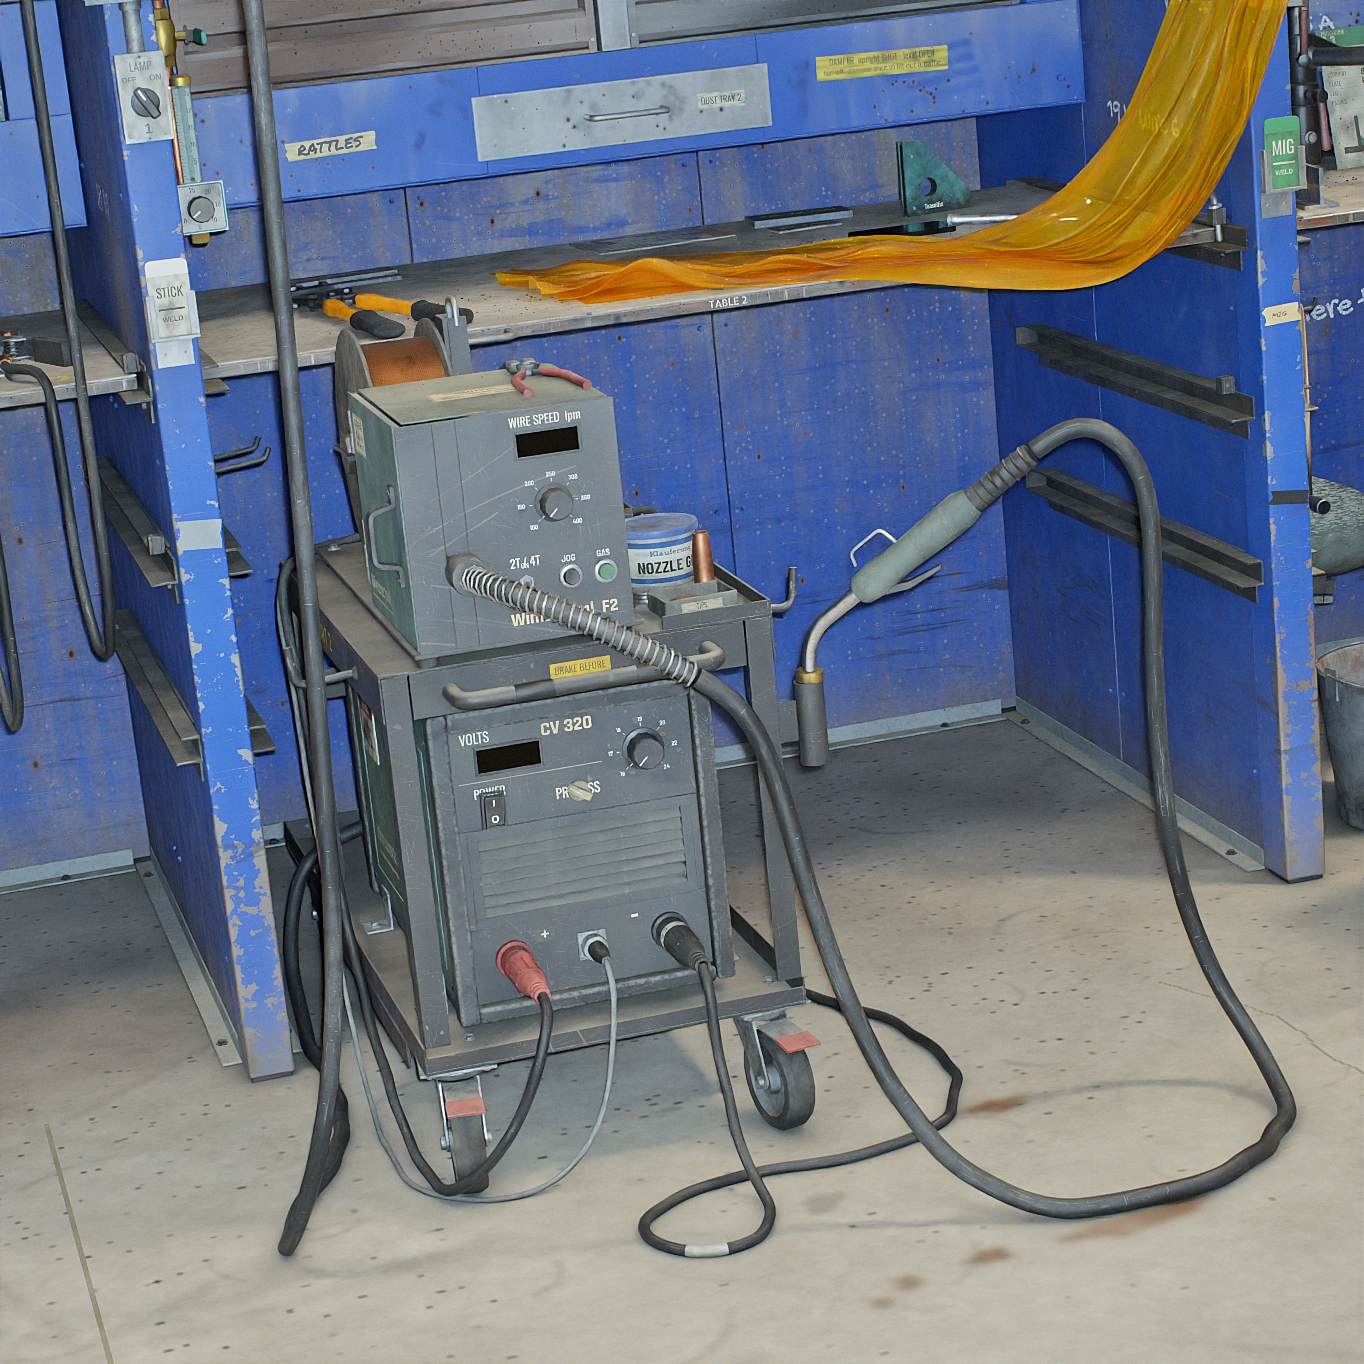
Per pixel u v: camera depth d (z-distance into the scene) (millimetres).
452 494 3583
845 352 5281
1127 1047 4044
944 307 5311
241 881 4131
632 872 3869
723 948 3900
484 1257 3629
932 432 5354
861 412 5312
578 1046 3794
